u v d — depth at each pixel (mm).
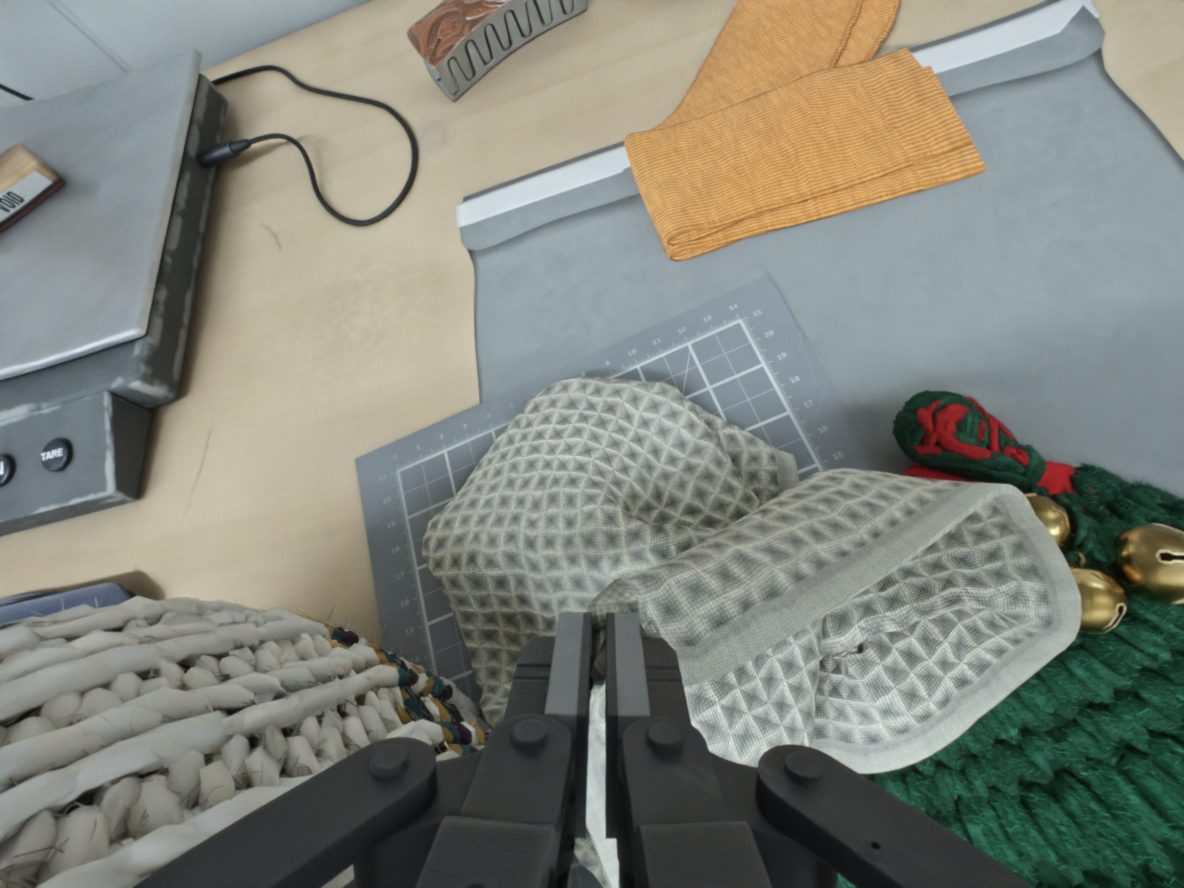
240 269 409
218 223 434
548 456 252
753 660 186
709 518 247
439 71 387
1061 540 196
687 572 147
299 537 318
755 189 306
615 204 342
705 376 287
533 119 387
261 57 502
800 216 304
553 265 339
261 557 320
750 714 181
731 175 313
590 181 353
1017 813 181
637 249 328
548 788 83
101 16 489
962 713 192
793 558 157
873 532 169
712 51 362
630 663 114
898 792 194
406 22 465
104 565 346
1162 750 181
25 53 511
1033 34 312
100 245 386
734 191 309
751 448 261
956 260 279
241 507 335
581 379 271
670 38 382
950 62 318
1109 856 174
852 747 198
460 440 310
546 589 237
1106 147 280
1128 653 191
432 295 356
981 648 200
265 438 349
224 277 410
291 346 370
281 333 376
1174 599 184
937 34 330
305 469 333
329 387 350
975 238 281
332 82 461
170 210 389
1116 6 306
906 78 313
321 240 398
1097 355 248
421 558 291
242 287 401
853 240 297
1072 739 186
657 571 147
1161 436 232
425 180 393
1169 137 275
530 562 235
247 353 378
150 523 348
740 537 163
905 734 193
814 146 308
